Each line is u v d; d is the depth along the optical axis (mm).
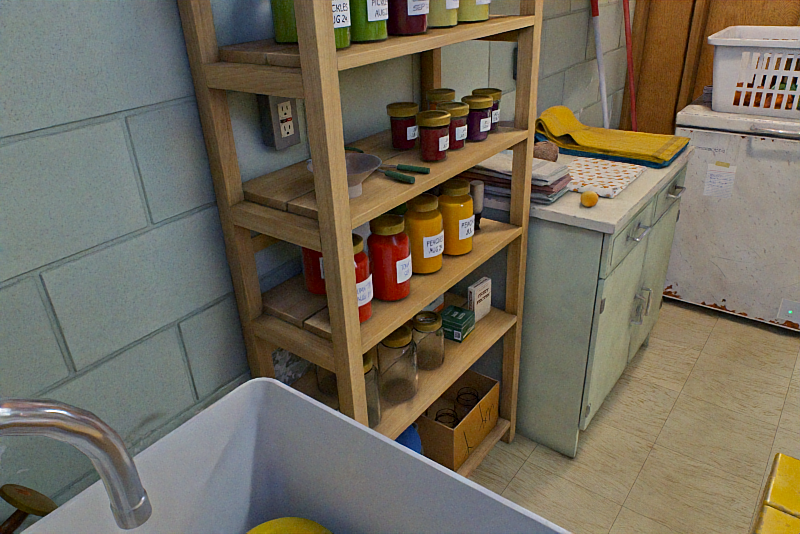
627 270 1730
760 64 2122
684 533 1616
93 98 928
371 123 1476
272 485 989
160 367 1157
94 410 1066
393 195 1090
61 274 957
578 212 1542
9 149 853
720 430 1953
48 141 891
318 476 918
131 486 419
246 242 1192
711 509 1681
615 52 2727
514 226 1580
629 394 2131
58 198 924
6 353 920
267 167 1245
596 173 1784
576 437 1831
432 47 1057
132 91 975
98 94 933
